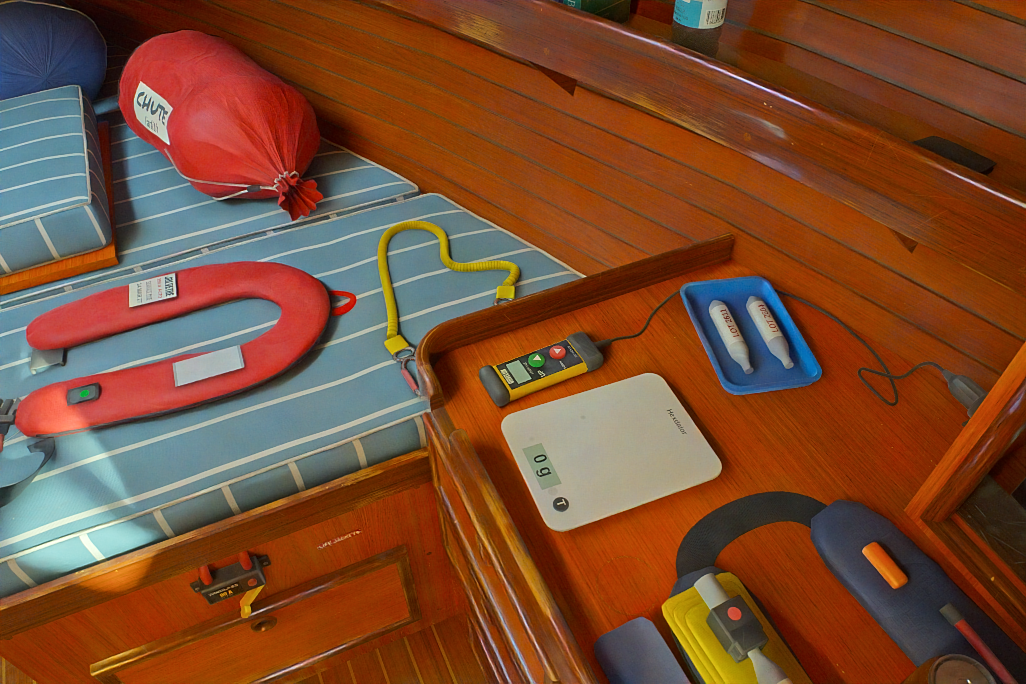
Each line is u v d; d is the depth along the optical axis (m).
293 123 1.359
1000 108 0.784
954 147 0.762
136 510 0.948
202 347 1.136
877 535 0.749
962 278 0.878
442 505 1.063
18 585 0.923
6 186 1.241
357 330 1.164
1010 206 0.639
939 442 0.868
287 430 1.027
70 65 1.583
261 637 1.240
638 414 0.877
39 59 1.527
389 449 1.068
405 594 1.346
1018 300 0.839
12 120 1.405
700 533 0.779
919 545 0.772
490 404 0.911
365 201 1.429
